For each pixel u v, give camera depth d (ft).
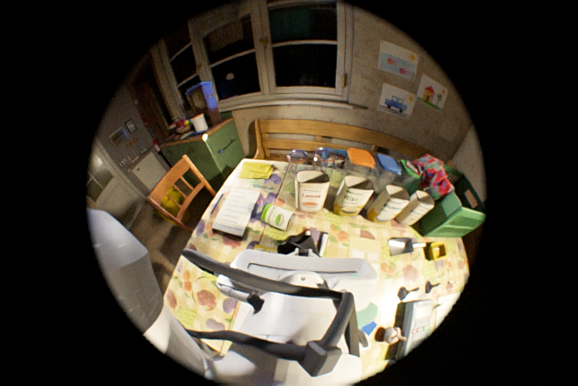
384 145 2.486
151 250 3.228
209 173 3.602
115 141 2.246
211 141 2.690
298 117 2.853
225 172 3.523
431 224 0.877
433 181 0.869
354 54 1.268
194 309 0.730
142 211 4.741
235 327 0.671
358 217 1.347
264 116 3.036
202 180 2.463
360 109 2.194
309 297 0.189
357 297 0.295
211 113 2.572
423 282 0.651
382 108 1.941
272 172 1.978
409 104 1.527
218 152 3.020
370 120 2.295
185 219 4.088
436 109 1.164
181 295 0.804
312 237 1.175
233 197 1.672
